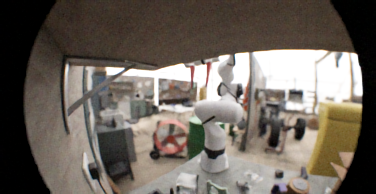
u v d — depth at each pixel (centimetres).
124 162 145.3
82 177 12.6
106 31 8.2
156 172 150.3
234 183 41.6
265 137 277.6
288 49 11.0
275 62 690.3
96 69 151.6
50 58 5.9
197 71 913.3
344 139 32.0
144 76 528.7
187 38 12.1
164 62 23.9
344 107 35.0
